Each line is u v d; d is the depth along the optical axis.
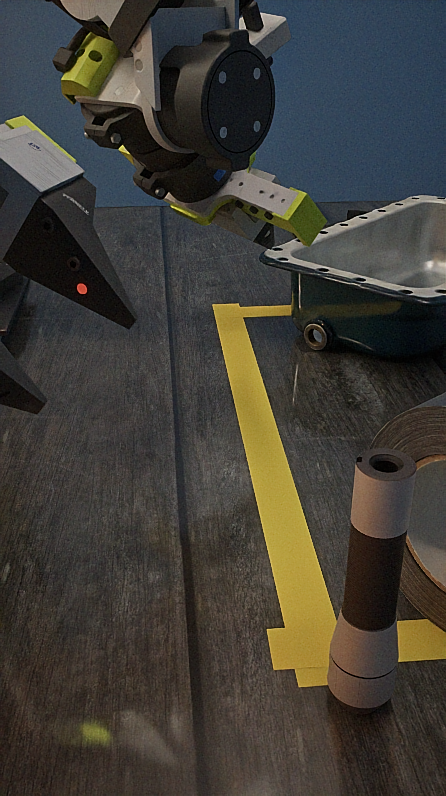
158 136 0.447
